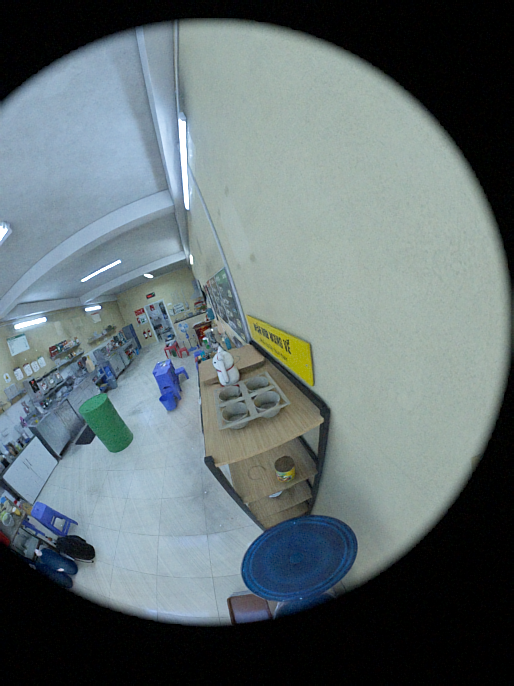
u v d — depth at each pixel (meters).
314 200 0.215
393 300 0.144
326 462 0.407
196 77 0.172
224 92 0.177
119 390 4.641
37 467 1.232
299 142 0.158
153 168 1.311
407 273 0.110
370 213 0.129
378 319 0.179
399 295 0.132
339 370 0.307
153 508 1.121
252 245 0.556
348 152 0.101
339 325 0.279
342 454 0.309
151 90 0.296
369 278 0.177
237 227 0.616
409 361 0.127
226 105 0.217
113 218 1.809
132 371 6.019
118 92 0.289
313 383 0.431
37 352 2.931
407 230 0.088
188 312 9.310
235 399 0.543
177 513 1.052
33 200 0.771
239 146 0.309
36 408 2.166
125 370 6.388
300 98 0.082
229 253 0.876
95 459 1.956
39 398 2.318
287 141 0.177
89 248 1.985
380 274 0.154
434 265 0.068
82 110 0.294
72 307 4.946
